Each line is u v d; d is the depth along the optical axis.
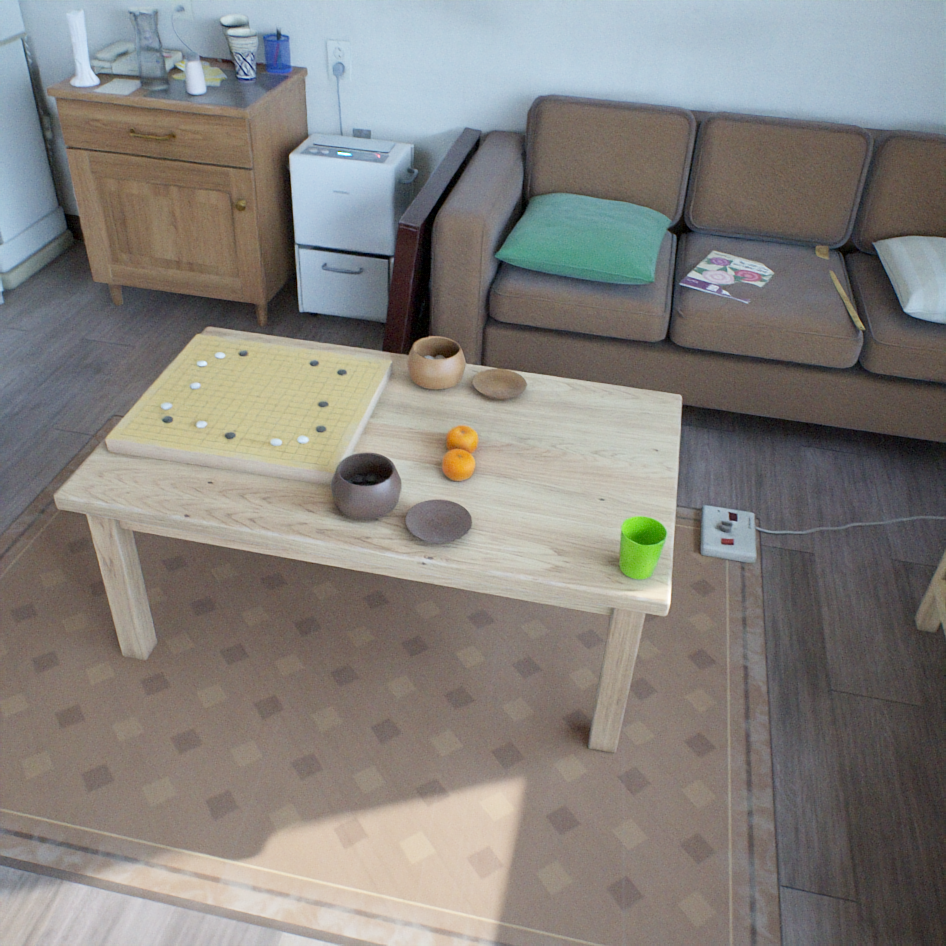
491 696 1.957
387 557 1.627
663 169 2.757
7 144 3.158
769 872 1.671
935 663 2.089
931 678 2.054
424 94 3.048
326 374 2.020
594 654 2.061
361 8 2.936
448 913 1.587
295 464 1.763
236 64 2.875
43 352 2.975
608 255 2.471
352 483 1.708
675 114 2.715
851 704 1.987
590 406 2.020
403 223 2.401
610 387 2.085
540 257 2.509
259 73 2.985
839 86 2.787
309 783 1.775
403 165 2.944
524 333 2.605
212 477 1.770
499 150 2.865
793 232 2.754
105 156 2.873
